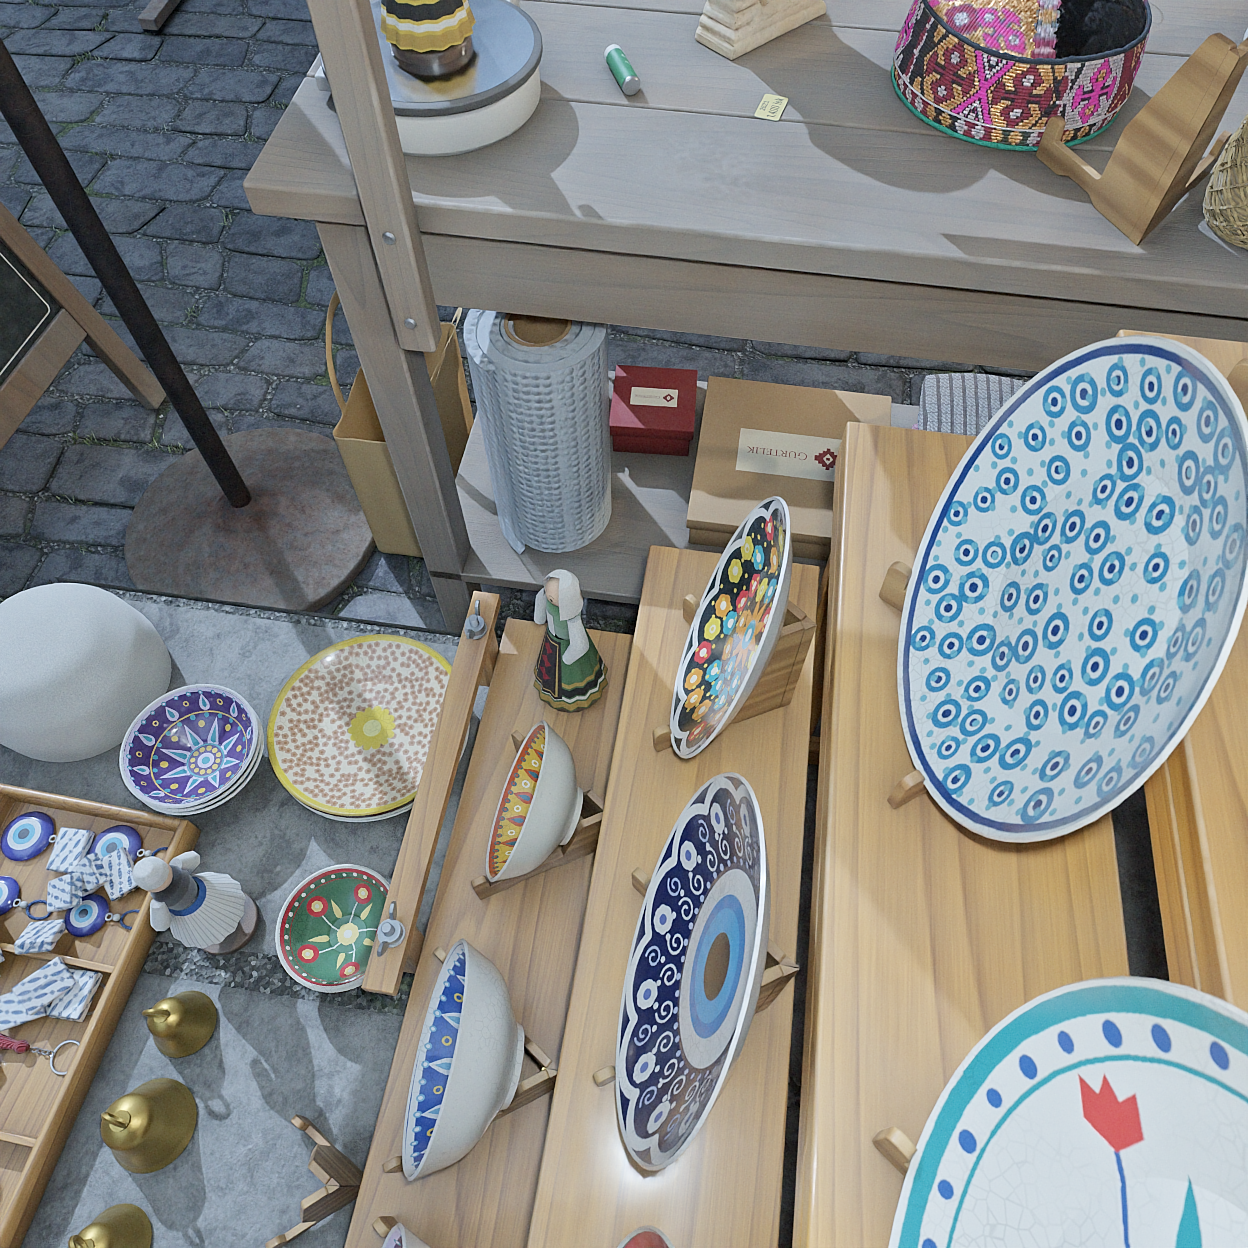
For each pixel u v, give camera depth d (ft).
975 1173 1.161
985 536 1.581
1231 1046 0.871
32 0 7.333
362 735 3.151
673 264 2.385
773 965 1.584
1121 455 1.331
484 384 3.013
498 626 4.468
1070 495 1.431
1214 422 1.116
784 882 2.033
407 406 2.941
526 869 2.310
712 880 1.791
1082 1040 1.056
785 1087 1.829
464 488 3.966
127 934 2.868
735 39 2.459
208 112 6.586
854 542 1.832
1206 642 1.056
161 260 5.796
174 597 3.570
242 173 6.236
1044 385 1.453
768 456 3.831
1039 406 1.469
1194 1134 0.926
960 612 1.598
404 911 2.323
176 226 5.947
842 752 1.607
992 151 2.292
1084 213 2.171
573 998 1.911
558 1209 1.724
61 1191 2.553
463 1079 1.885
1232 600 1.021
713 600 2.260
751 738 2.205
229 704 3.108
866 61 2.493
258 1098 2.671
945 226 2.145
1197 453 1.159
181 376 3.831
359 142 1.983
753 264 2.189
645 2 2.642
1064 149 2.202
